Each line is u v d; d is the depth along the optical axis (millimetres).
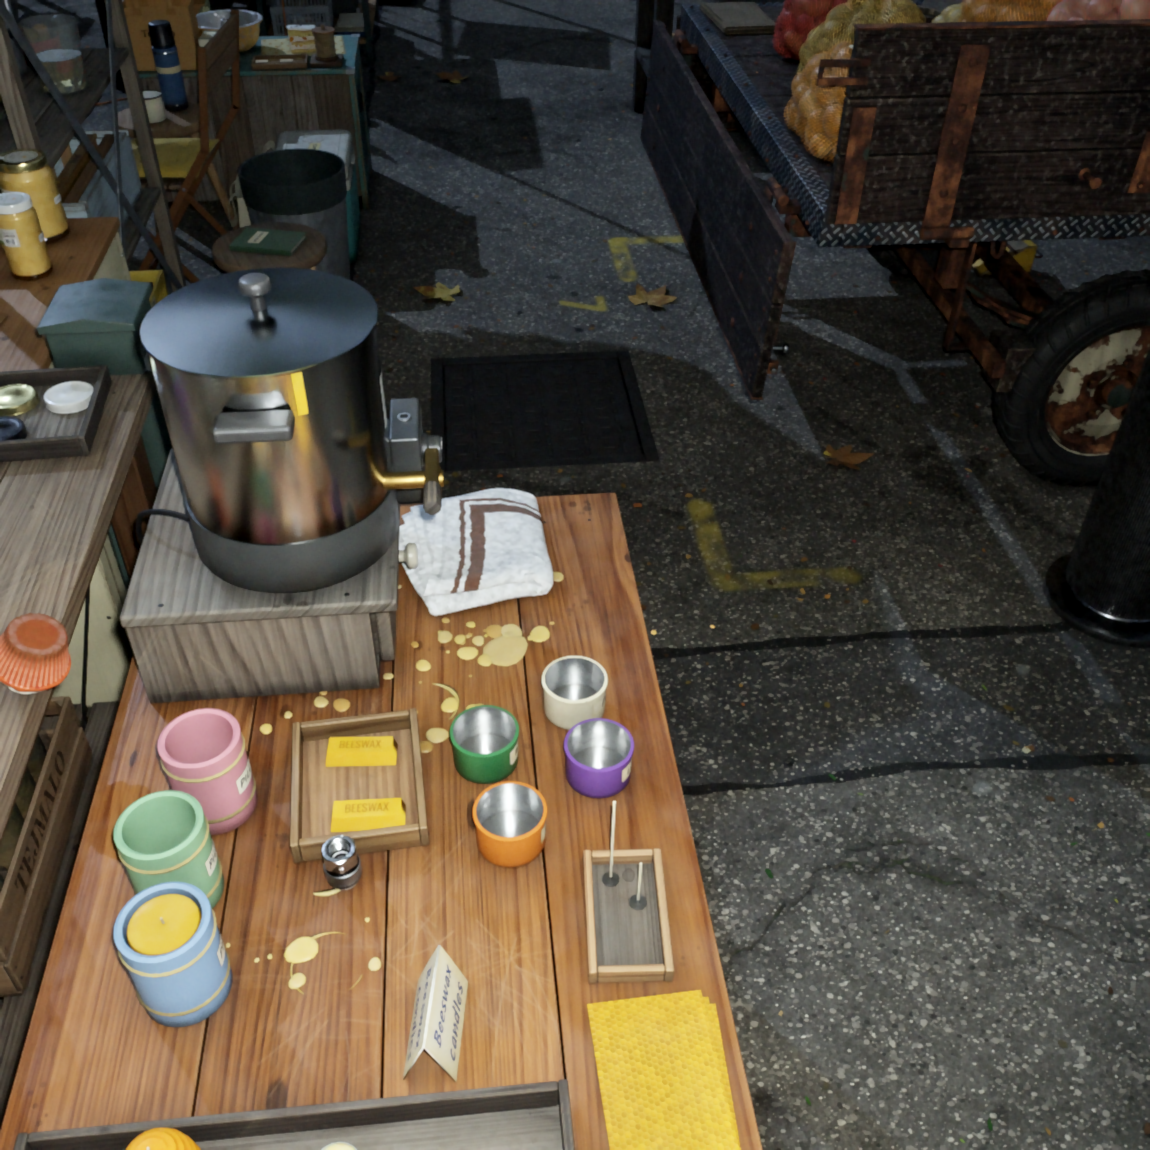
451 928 1039
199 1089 922
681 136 3121
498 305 3681
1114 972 1874
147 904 939
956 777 2189
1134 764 2219
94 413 1513
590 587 1409
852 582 2633
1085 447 2878
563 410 3199
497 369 3373
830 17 2688
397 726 1211
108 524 1410
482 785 1167
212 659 1216
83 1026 962
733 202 2596
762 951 1896
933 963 1883
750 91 2797
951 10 2893
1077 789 2169
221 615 1168
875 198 2190
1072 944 1913
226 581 1202
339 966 1008
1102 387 2867
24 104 2150
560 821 1133
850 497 2890
